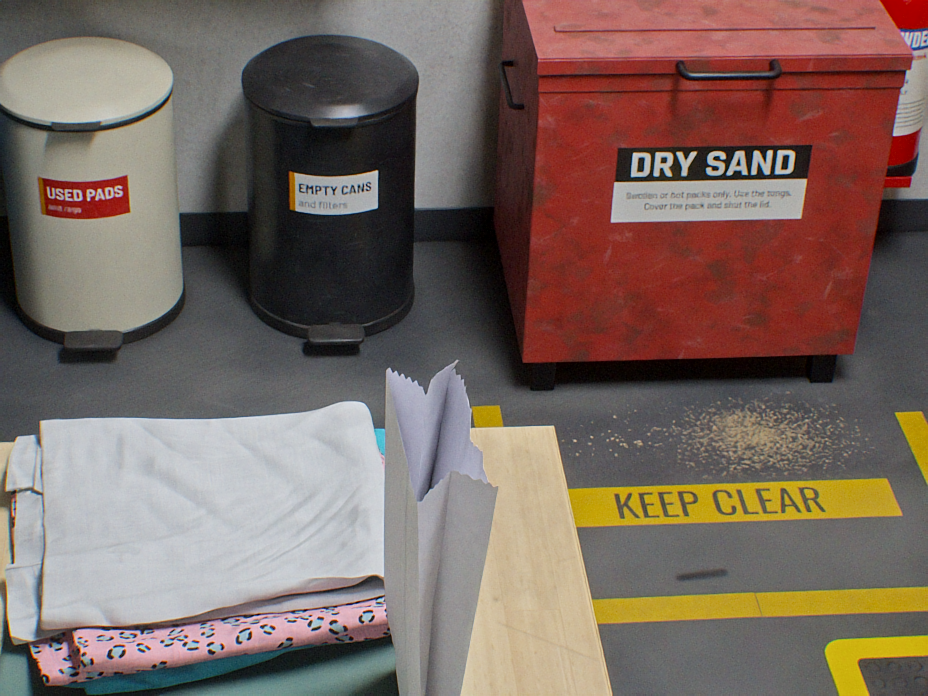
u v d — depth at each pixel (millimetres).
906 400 3201
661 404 3169
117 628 1422
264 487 1558
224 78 3337
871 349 3320
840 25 2922
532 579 1516
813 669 2672
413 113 3158
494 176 3499
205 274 3445
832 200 3004
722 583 2813
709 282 3071
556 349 3118
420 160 3466
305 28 3298
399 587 1275
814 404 3183
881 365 3282
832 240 3047
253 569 1479
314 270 3208
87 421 1616
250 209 3246
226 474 1566
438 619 1252
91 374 3185
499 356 3266
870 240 3054
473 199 3523
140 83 3076
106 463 1570
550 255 3014
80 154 3040
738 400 3185
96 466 1566
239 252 3509
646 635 2717
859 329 3370
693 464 3041
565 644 1457
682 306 3093
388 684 1413
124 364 3211
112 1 3237
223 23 3279
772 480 3014
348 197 3132
